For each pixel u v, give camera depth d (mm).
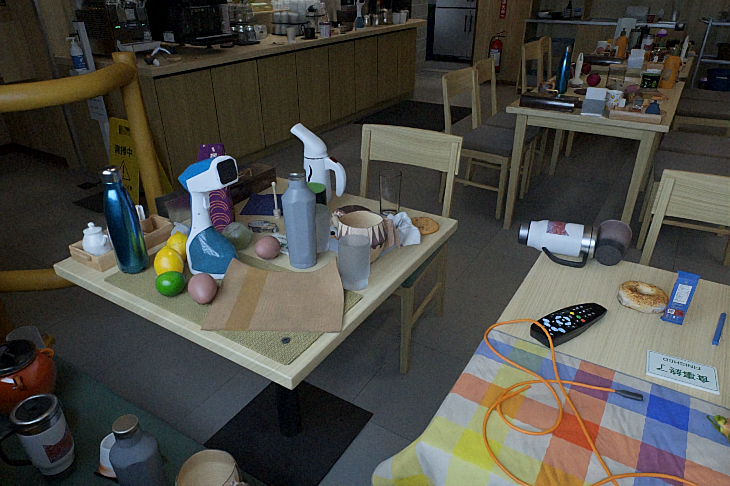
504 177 2959
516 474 706
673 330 991
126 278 1166
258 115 3912
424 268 1793
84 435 1119
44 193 3516
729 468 716
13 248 2815
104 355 2021
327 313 1033
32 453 959
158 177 2182
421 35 7639
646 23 5159
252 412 1736
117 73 1819
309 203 1127
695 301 1076
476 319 2211
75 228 3030
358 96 5036
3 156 4236
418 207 3260
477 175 3759
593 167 3891
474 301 2331
